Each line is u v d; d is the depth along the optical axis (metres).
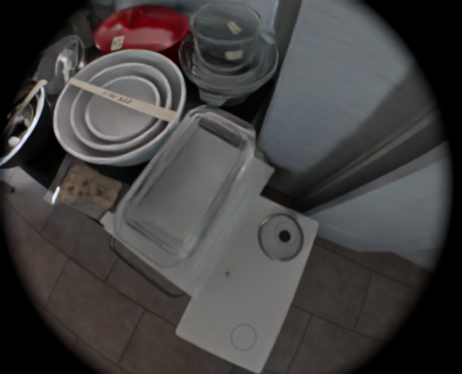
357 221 0.643
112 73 0.430
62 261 0.966
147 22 0.455
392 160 0.442
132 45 0.441
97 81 0.422
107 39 0.449
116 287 0.941
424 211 0.412
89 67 0.412
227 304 0.618
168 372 0.828
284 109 0.563
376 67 0.339
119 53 0.422
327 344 0.877
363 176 0.552
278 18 0.453
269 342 0.584
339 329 0.898
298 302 0.940
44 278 0.931
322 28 0.329
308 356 0.860
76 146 0.384
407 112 0.379
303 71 0.429
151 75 0.436
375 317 0.911
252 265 0.655
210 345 0.578
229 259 0.660
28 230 1.005
